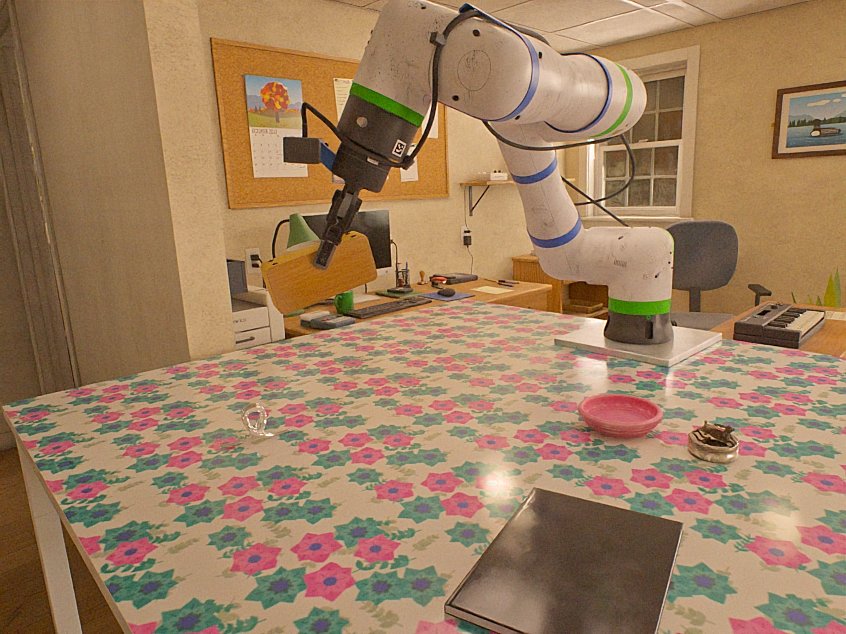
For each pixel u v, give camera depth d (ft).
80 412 3.412
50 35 5.923
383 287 10.444
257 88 8.245
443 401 3.351
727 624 1.597
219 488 2.456
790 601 1.673
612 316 4.311
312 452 2.761
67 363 10.089
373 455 2.704
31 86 6.889
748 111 10.971
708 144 11.587
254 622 1.676
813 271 10.659
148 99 4.322
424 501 2.288
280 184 8.716
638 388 3.433
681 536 1.992
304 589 1.807
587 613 1.613
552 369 3.848
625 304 4.187
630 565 1.807
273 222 8.756
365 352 4.436
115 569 1.943
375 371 3.959
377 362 4.165
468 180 11.663
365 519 2.179
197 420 3.216
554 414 3.097
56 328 9.906
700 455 2.530
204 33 7.706
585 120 2.821
